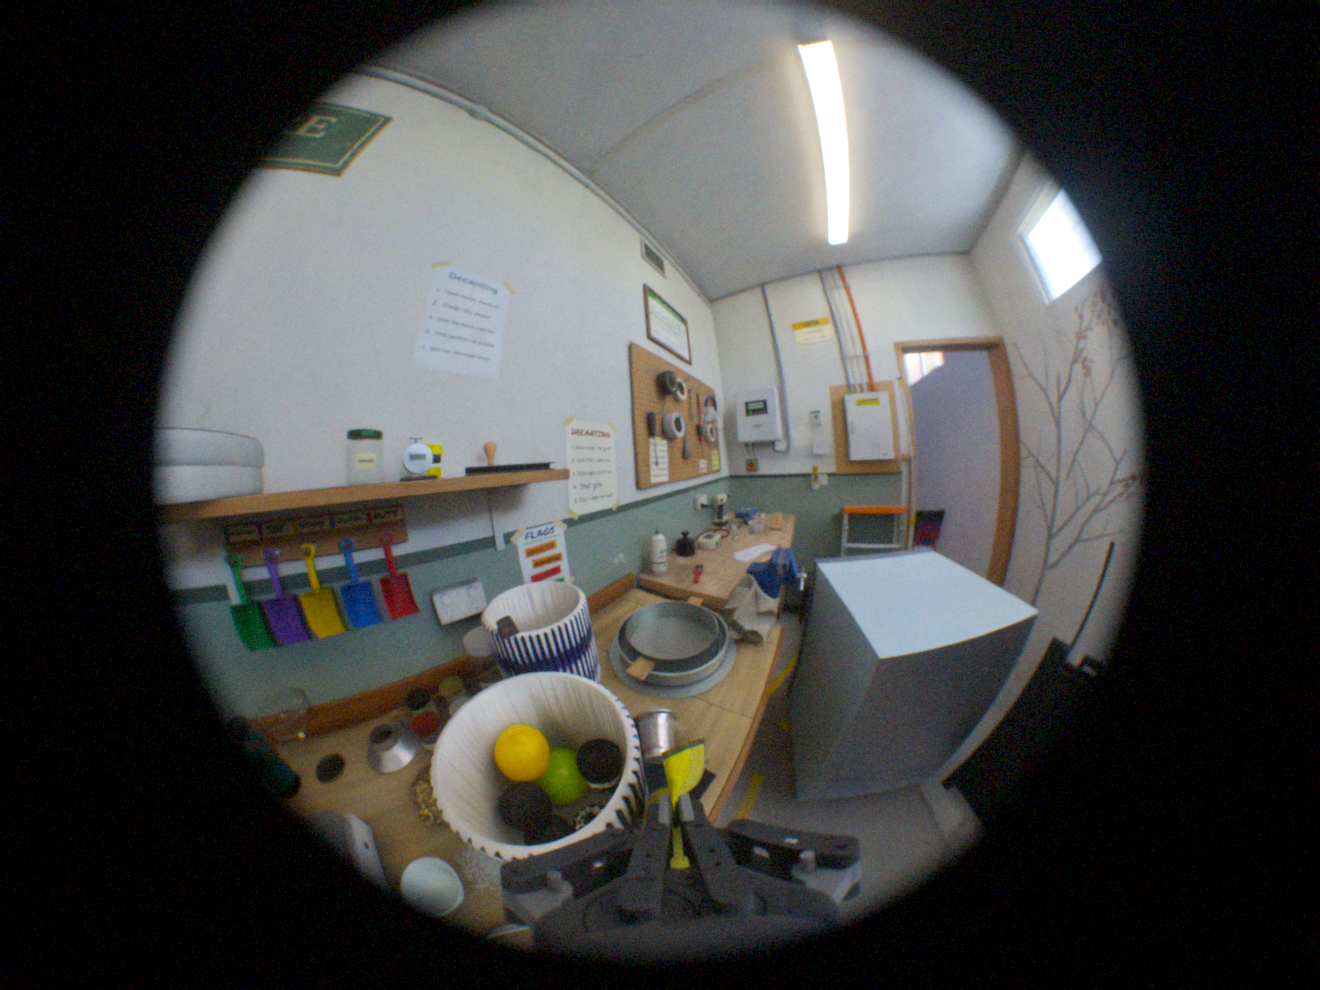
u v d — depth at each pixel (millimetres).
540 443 612
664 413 1090
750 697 342
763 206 833
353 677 170
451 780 62
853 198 598
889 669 285
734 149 521
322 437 203
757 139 447
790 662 1108
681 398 1154
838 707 382
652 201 863
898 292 945
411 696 223
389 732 153
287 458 147
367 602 228
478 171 320
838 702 392
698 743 111
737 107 313
